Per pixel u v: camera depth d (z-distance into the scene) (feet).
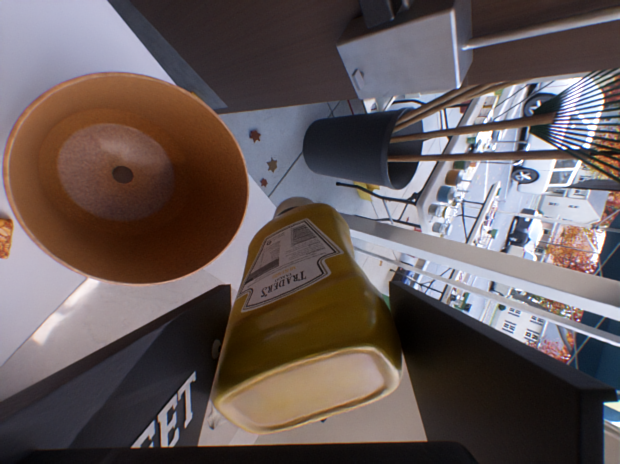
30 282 1.000
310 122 5.264
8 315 0.980
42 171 0.880
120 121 1.035
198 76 2.787
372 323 0.251
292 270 0.370
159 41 2.553
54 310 1.076
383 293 10.798
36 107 0.557
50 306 1.063
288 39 1.773
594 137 1.863
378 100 5.971
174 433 0.193
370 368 0.262
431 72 1.281
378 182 4.495
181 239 1.099
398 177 4.988
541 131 2.166
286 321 0.274
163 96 0.803
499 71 1.311
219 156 1.022
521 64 1.237
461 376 0.176
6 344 0.998
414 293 0.261
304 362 0.247
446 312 0.196
